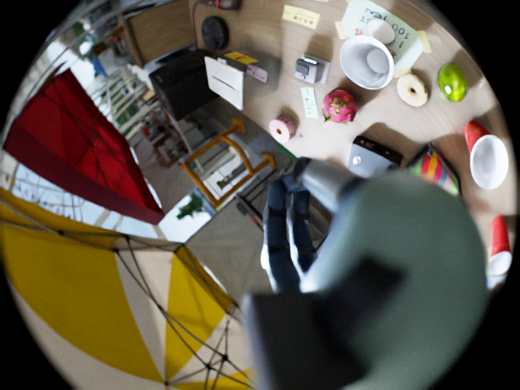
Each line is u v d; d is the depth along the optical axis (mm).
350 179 53
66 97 788
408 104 145
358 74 145
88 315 391
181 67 363
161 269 1866
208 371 718
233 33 285
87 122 1680
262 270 2539
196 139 3326
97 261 783
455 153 97
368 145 261
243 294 2403
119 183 2402
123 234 1102
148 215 2214
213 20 242
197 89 429
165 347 1050
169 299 1697
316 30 165
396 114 182
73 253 531
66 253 453
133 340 676
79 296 406
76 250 576
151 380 488
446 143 110
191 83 387
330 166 69
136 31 425
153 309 1233
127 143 3281
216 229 2732
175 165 3101
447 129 94
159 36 626
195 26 314
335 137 362
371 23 76
